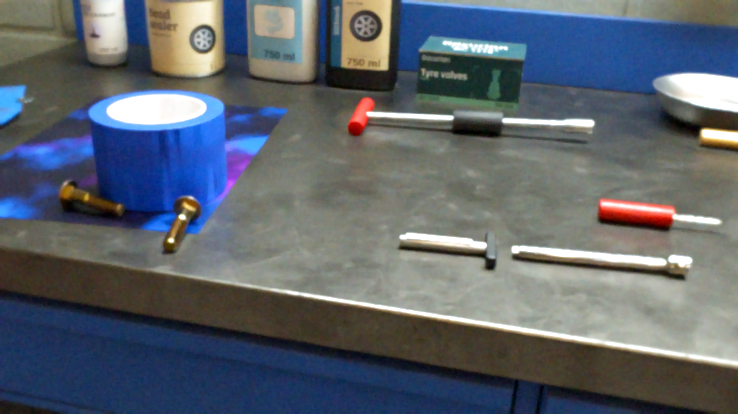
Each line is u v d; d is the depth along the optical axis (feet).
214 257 1.733
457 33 3.336
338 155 2.393
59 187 2.067
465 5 3.303
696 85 3.060
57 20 3.887
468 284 1.664
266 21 3.083
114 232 1.830
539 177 2.284
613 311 1.582
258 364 1.733
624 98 3.177
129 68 3.316
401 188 2.160
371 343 1.598
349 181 2.194
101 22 3.212
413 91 3.144
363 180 2.206
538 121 2.604
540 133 2.686
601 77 3.267
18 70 3.213
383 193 2.121
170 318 1.705
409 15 3.352
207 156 1.965
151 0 3.073
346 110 2.852
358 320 1.581
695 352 1.453
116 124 1.871
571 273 1.729
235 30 3.578
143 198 1.924
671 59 3.168
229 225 1.891
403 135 2.604
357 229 1.899
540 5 3.284
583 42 3.224
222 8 3.218
